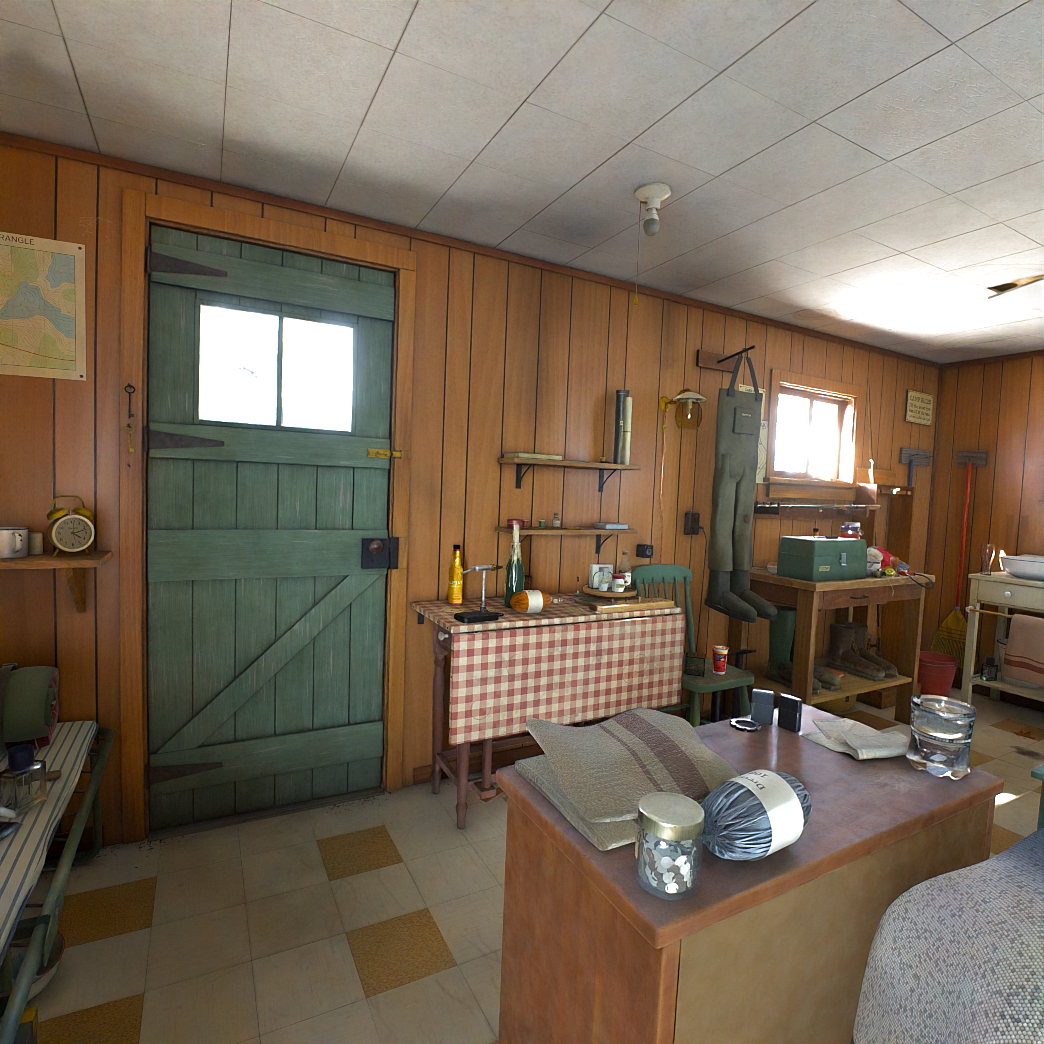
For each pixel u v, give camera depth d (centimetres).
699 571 301.0
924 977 41.8
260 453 200.4
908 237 207.7
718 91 136.7
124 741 185.7
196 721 196.7
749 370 308.1
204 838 193.2
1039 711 344.1
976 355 365.9
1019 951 34.4
